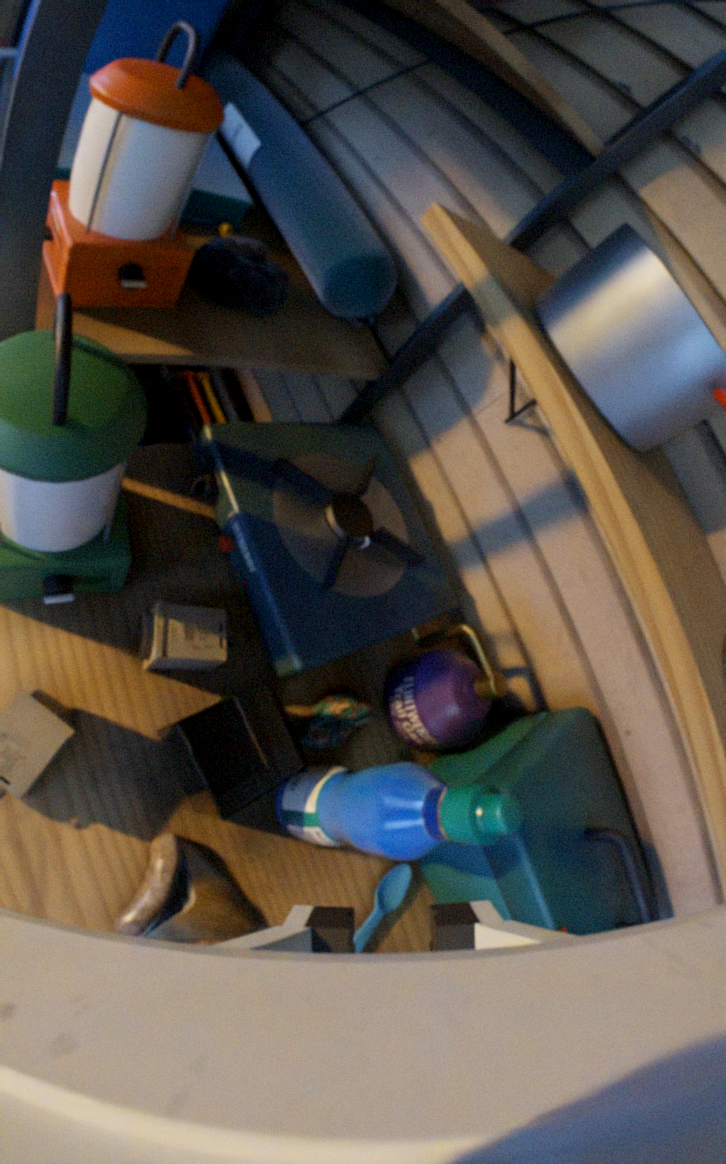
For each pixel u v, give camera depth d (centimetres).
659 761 42.7
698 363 20.8
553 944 5.1
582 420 24.0
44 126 14.4
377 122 46.9
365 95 45.8
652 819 43.8
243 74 49.3
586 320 23.4
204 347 39.0
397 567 48.3
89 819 30.6
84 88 37.1
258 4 47.8
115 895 29.6
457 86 36.8
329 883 39.0
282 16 49.3
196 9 36.7
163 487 43.2
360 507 46.6
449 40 29.5
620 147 25.8
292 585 40.3
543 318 25.9
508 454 48.6
